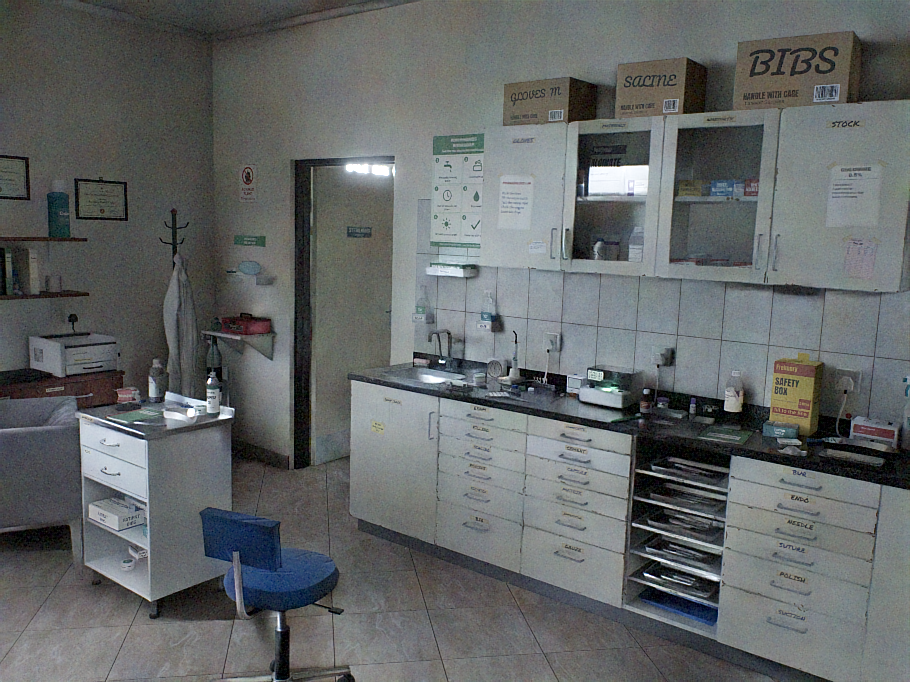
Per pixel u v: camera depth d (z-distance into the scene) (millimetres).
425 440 3873
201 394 5686
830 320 3167
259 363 5440
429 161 4363
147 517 3201
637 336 3687
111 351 4646
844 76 2833
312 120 4902
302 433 5355
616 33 3623
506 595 3604
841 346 3151
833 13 3068
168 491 3253
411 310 4542
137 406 3536
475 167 4166
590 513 3339
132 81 5024
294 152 5030
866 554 2689
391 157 4584
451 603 3510
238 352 5507
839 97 2849
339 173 5322
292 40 4948
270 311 5317
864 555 2693
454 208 4275
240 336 5065
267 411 5433
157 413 3425
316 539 4178
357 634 3217
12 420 3885
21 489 3440
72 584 3575
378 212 5688
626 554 3272
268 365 5382
